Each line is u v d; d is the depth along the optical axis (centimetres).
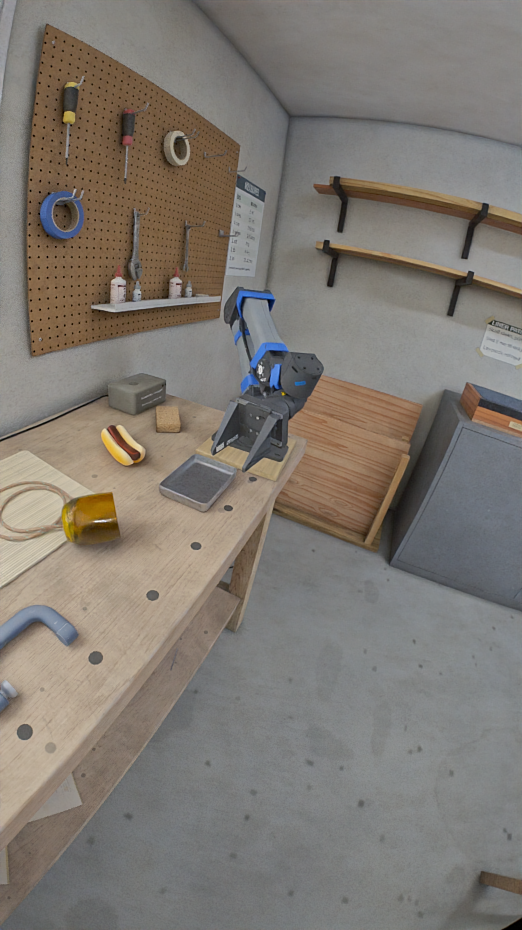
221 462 78.4
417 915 37.3
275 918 42.0
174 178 97.3
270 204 170.7
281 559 169.8
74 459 72.4
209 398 182.0
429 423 185.8
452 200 117.8
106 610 41.9
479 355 158.8
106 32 53.7
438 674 112.8
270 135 143.3
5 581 42.0
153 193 92.4
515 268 133.1
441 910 36.9
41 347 78.9
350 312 185.4
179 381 149.3
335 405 195.1
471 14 46.2
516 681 104.4
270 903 45.9
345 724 96.7
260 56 97.9
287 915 42.6
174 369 142.6
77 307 84.8
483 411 126.4
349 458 177.1
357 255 164.2
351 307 184.1
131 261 93.1
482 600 148.0
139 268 96.9
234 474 72.0
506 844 48.9
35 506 56.8
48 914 35.8
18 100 48.1
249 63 104.3
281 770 82.4
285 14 69.6
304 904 45.2
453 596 151.2
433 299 160.8
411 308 168.3
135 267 95.3
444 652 122.2
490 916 30.7
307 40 82.3
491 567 141.0
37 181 60.0
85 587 44.5
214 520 61.1
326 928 38.4
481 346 156.4
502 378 156.2
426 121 120.0
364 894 45.9
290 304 200.3
